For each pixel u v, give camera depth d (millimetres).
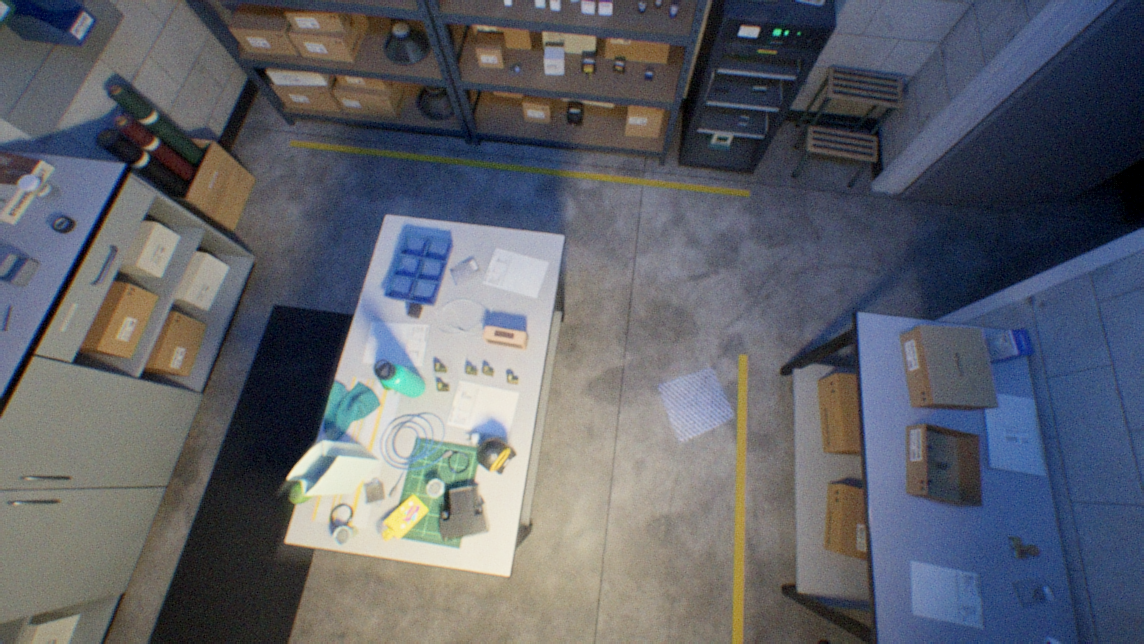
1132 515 1289
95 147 2153
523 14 2065
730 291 2583
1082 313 1492
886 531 1455
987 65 2007
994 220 2726
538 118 2772
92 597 1897
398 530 1365
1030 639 1361
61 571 1769
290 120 2917
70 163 1812
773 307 2552
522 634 2054
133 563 2056
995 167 2467
